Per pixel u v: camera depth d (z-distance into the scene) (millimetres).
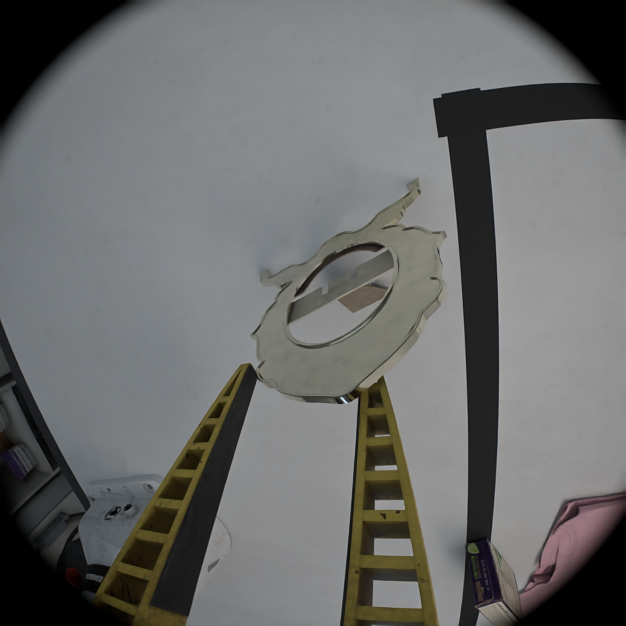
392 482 85
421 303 117
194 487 100
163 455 357
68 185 271
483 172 209
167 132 240
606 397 240
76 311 315
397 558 68
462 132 203
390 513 77
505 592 259
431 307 112
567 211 205
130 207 266
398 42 192
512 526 299
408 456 293
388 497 92
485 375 254
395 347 107
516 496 286
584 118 183
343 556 357
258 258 259
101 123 247
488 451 276
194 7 205
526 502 287
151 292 289
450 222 224
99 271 293
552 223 210
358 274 169
